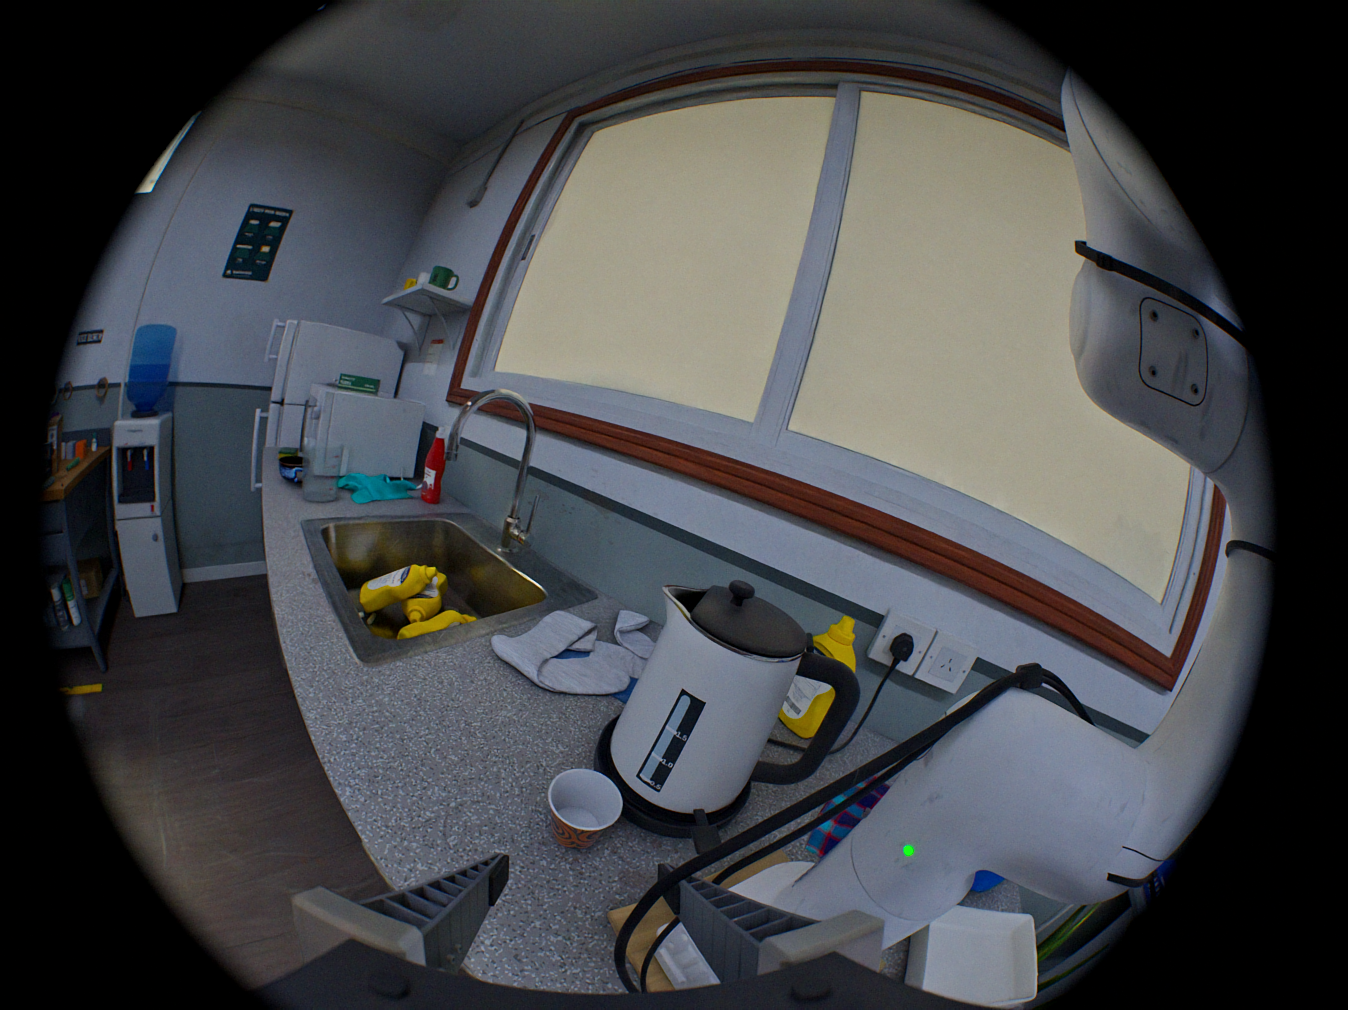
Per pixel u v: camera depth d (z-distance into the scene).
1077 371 0.077
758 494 0.595
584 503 0.805
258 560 1.322
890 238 0.461
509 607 0.749
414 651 0.397
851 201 0.481
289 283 0.966
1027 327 0.357
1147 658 0.210
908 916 0.074
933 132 0.328
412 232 1.400
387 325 1.510
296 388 0.927
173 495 0.741
